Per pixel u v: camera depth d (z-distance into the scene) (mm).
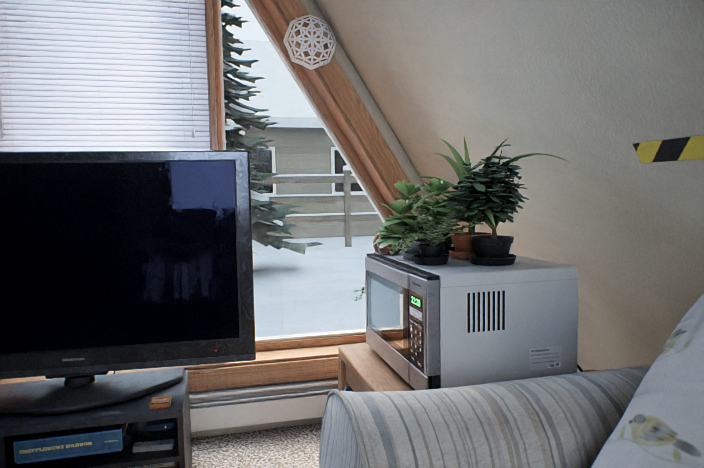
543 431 897
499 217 1346
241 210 1895
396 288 1444
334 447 961
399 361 1436
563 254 1734
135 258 1841
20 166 1755
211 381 2276
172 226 1856
